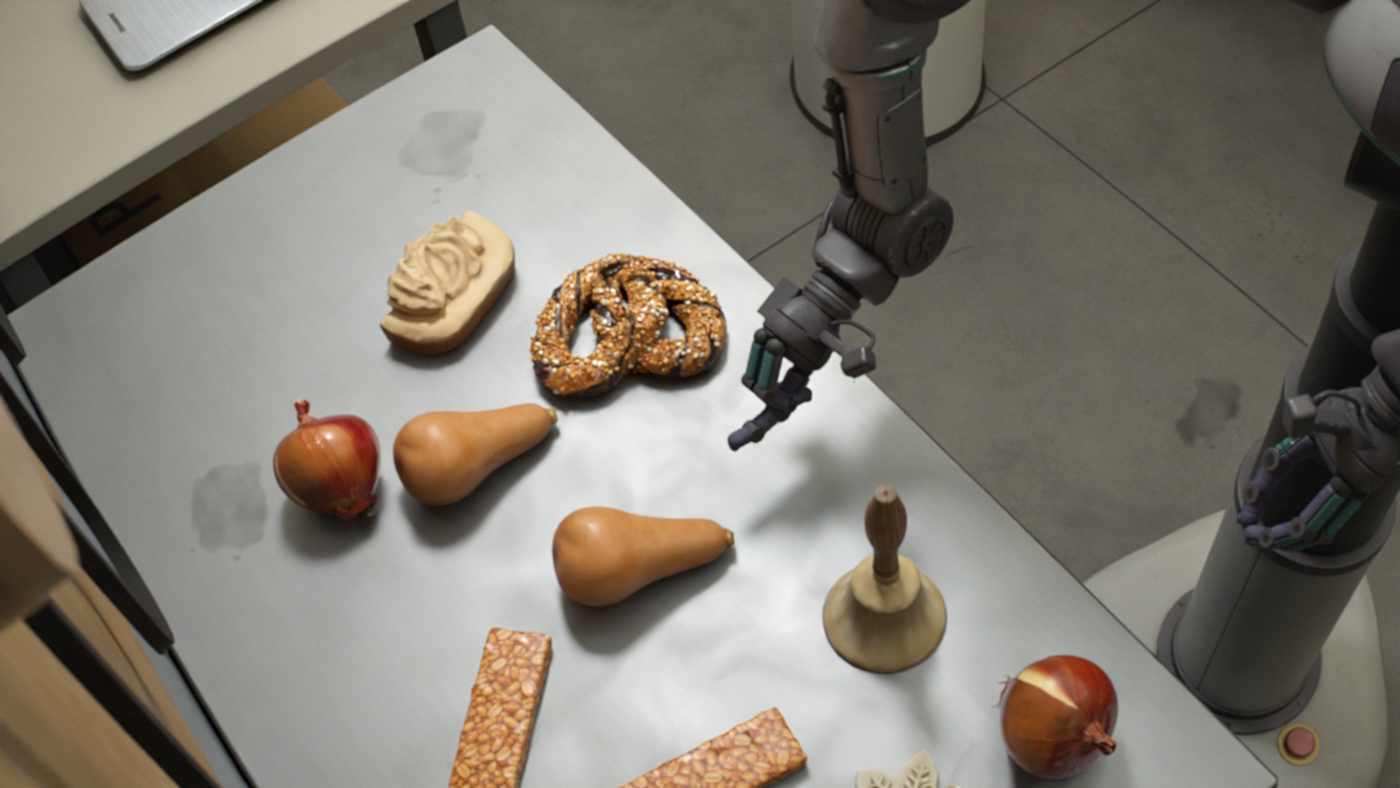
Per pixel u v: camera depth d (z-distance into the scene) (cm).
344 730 100.9
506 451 109.1
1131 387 212.6
